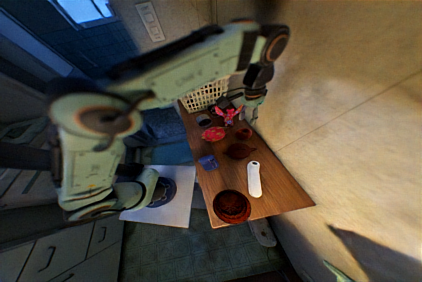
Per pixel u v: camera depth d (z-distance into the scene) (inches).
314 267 17.34
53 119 3.13
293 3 7.23
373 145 6.20
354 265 10.31
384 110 5.40
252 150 16.08
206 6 17.29
